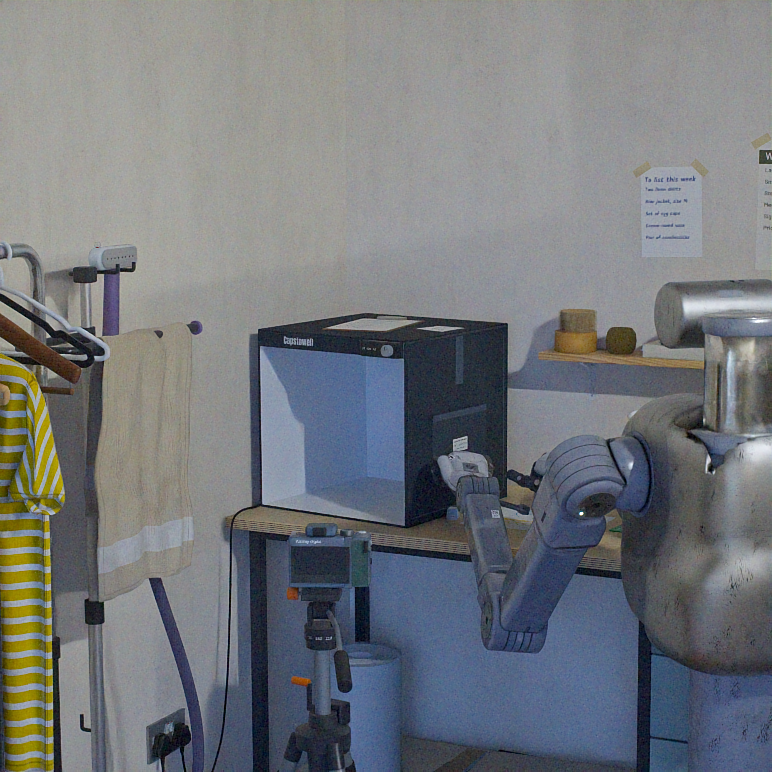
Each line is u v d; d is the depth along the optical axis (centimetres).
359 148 473.2
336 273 474.2
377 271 475.4
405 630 485.3
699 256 436.6
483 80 455.5
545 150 450.6
